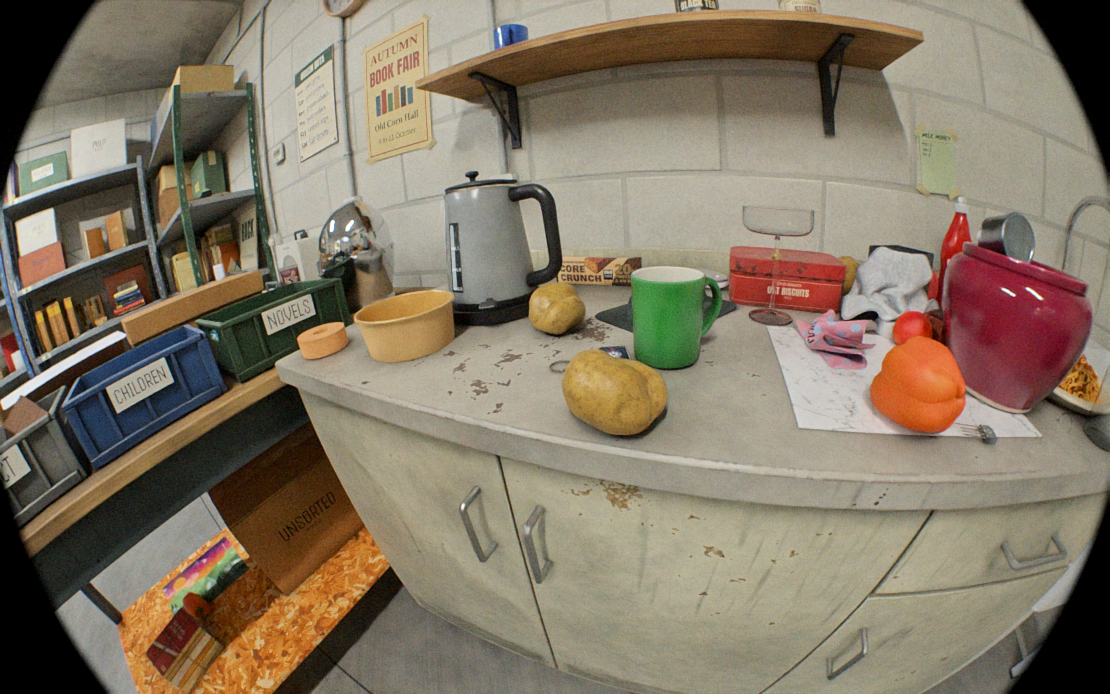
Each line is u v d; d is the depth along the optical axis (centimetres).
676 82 61.8
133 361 40.6
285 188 126.0
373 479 52.2
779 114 56.2
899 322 33.0
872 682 28.6
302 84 99.6
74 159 66.4
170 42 87.3
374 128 95.0
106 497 21.7
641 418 24.8
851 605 25.2
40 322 61.7
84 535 17.2
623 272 68.0
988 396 19.2
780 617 29.8
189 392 40.6
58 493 14.9
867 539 22.1
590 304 60.6
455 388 37.0
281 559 66.4
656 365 36.8
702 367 36.5
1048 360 12.0
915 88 39.3
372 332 42.9
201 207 109.7
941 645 20.7
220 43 115.0
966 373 21.8
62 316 77.6
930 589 20.1
